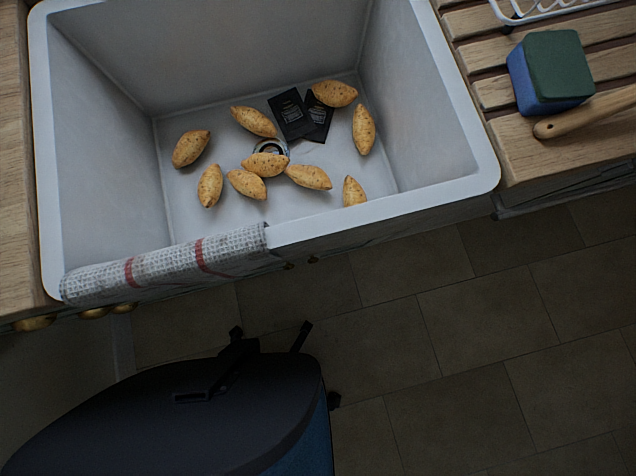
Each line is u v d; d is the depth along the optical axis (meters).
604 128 0.295
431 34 0.334
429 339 1.108
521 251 1.174
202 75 0.501
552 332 1.107
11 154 0.298
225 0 0.388
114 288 0.275
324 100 0.540
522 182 0.286
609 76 0.307
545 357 1.089
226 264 0.285
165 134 0.566
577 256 1.167
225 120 0.571
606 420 1.041
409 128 0.428
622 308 1.122
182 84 0.509
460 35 0.321
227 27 0.427
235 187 0.506
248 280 1.165
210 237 0.289
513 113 0.306
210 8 0.393
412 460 1.023
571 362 1.084
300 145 0.557
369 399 1.067
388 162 0.543
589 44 0.318
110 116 0.431
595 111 0.275
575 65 0.274
